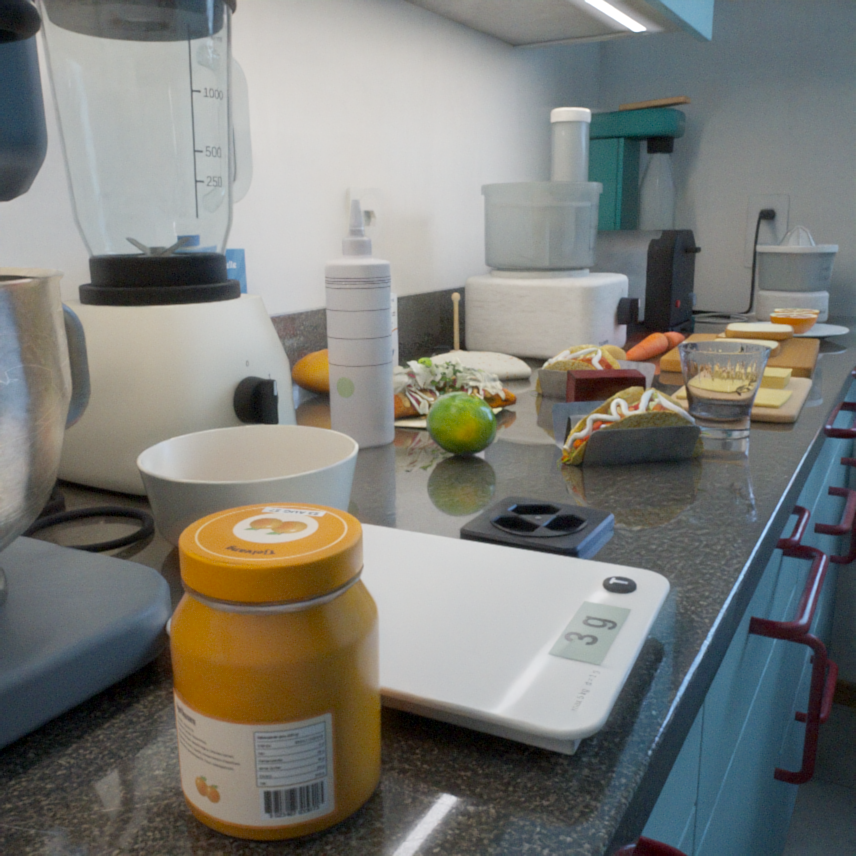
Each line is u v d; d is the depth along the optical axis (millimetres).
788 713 1155
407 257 1341
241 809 288
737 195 1893
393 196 1287
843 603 1970
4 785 330
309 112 1095
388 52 1233
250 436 641
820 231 1826
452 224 1455
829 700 1297
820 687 1011
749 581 534
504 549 502
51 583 428
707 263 1957
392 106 1258
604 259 1523
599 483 697
